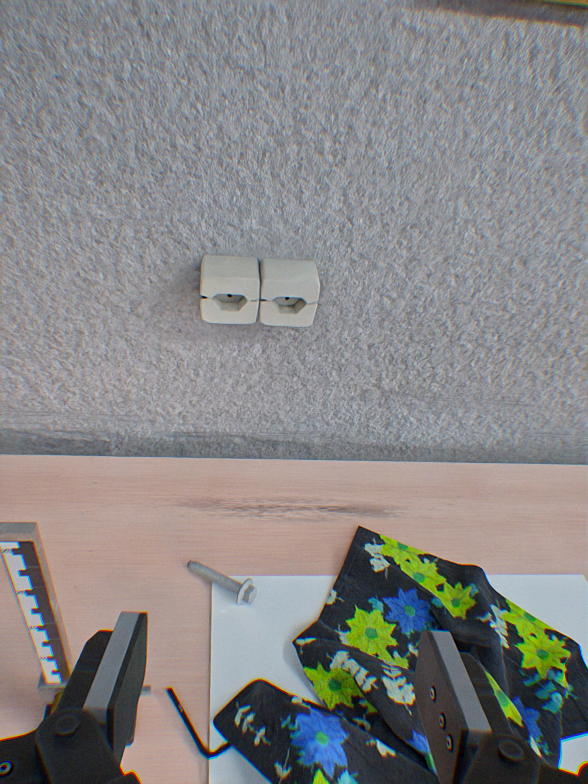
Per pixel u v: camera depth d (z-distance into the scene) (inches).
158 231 26.41
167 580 27.32
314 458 37.00
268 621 26.27
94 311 28.93
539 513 32.27
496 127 24.37
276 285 26.60
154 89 22.61
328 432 35.55
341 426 35.29
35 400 32.42
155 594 26.78
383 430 35.74
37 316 28.90
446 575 28.62
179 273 27.86
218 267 26.65
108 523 29.14
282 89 22.90
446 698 5.84
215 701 23.70
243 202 25.78
